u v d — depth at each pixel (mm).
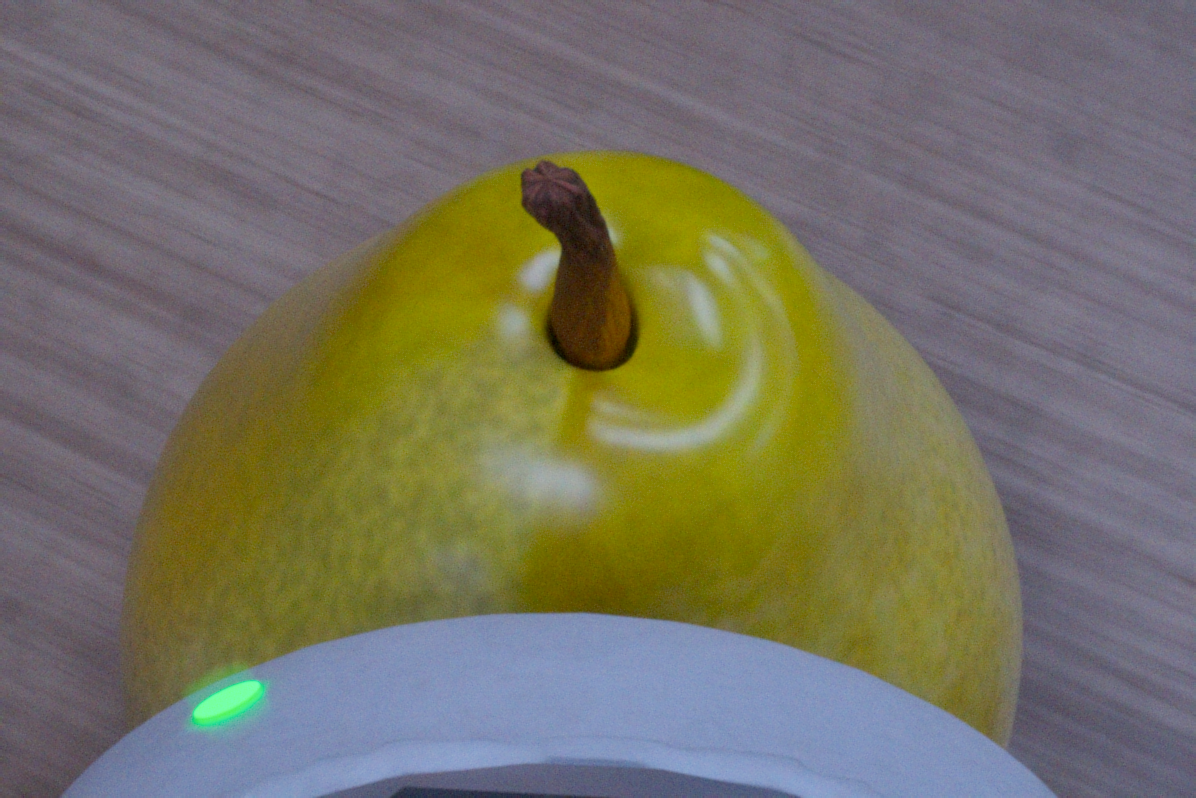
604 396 259
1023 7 376
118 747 215
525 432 258
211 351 362
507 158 371
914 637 280
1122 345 357
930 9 376
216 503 281
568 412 258
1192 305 359
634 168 269
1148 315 359
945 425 293
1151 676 341
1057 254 362
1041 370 357
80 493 356
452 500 259
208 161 372
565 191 243
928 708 216
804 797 166
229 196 370
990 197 366
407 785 163
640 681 205
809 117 371
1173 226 363
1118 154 367
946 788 203
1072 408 355
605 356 261
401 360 262
